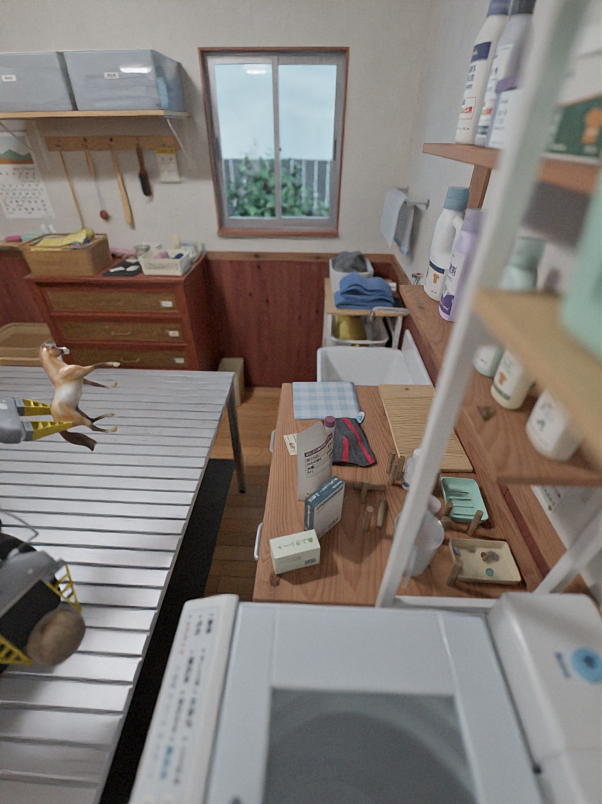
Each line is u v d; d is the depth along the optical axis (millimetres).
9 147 1920
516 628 485
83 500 1040
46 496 1042
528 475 499
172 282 1846
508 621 499
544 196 755
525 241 822
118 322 2023
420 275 1445
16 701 666
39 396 1426
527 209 816
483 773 405
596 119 399
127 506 1018
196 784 397
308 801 846
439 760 511
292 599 726
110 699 671
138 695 1095
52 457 1165
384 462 1023
